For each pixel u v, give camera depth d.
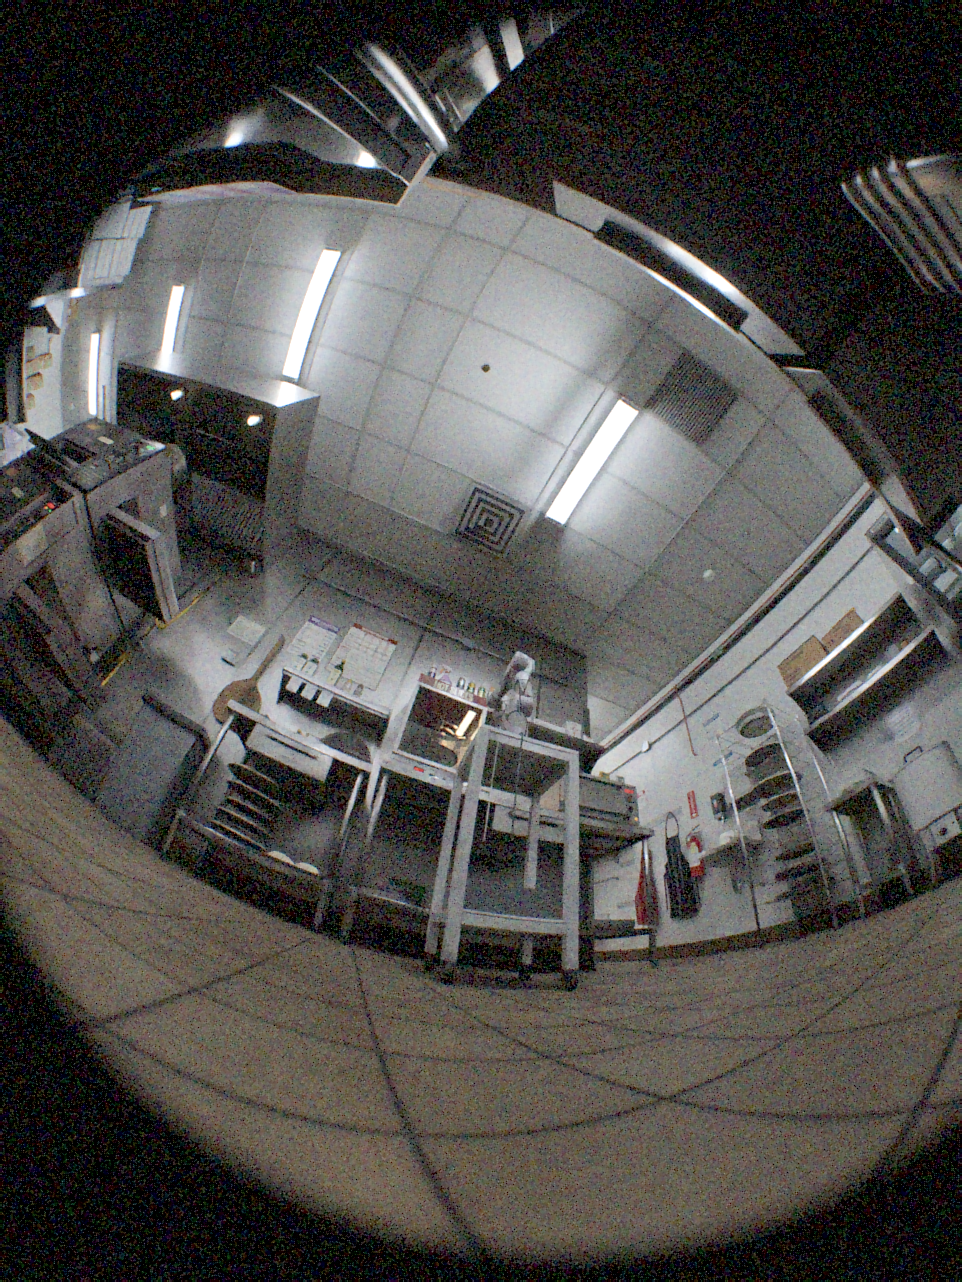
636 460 2.725
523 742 1.244
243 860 1.286
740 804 2.711
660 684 4.507
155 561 1.184
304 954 0.454
